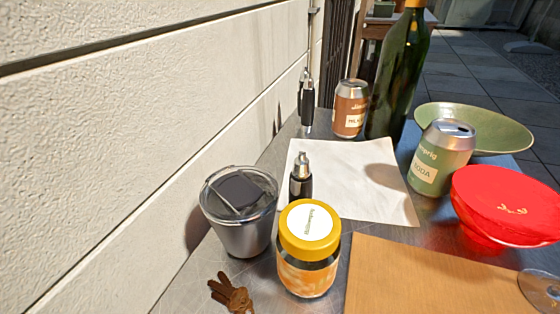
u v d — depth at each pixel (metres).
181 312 0.261
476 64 3.548
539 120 2.201
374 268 0.292
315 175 0.433
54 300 0.193
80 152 0.191
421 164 0.364
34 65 0.163
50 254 0.185
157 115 0.256
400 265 0.294
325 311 0.260
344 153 0.484
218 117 0.364
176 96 0.276
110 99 0.206
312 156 0.479
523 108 2.397
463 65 3.516
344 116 0.491
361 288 0.274
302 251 0.223
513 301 0.260
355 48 1.927
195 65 0.296
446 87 2.861
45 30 0.158
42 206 0.174
